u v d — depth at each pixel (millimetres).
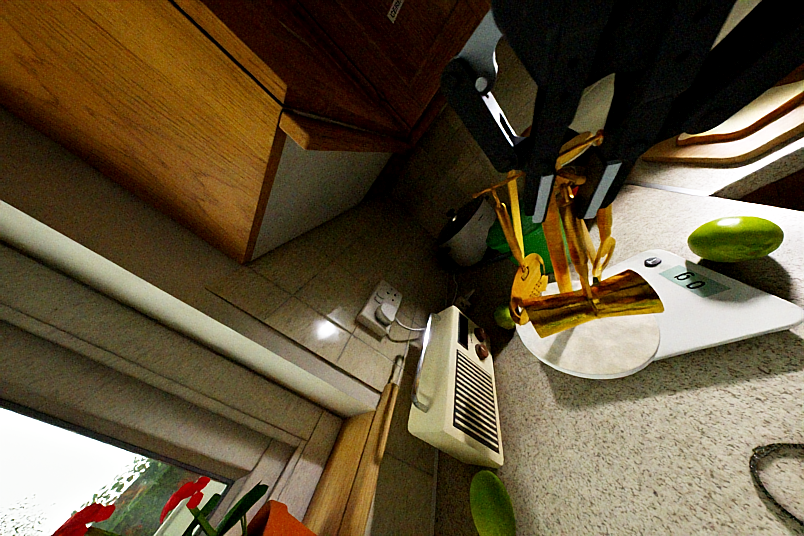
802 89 287
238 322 294
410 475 325
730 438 174
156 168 253
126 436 268
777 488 148
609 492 203
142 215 290
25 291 261
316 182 341
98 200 268
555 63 66
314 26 515
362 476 269
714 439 179
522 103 731
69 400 249
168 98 199
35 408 241
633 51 63
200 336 326
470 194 952
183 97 195
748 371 189
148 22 166
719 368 202
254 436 336
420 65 520
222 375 339
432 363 354
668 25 56
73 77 207
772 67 58
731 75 63
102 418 258
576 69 66
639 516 182
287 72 192
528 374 344
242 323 297
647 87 65
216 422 317
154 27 167
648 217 366
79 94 217
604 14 55
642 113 73
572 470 232
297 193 315
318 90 229
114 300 308
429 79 528
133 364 286
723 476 166
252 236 296
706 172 339
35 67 209
